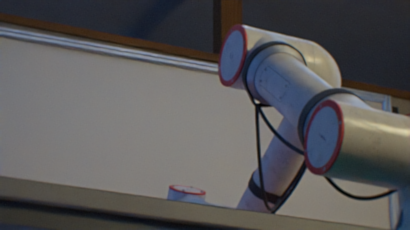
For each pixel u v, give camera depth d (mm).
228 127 3176
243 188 3114
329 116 1765
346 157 1731
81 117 3037
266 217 1596
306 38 4835
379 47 4898
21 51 3056
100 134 3035
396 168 1764
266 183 2325
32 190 1495
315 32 4790
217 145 3141
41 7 4622
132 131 3071
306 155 1810
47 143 2973
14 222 1480
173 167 3069
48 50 3085
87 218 1517
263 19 4699
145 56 3161
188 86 3186
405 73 5106
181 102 3158
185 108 3155
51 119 3005
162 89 3155
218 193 3082
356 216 3199
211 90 3206
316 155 1780
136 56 3146
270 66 2041
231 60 2150
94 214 1522
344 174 1756
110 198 1528
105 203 1523
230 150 3149
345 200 3208
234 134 3174
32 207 1497
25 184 1496
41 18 4700
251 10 4636
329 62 2179
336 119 1743
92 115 3050
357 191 3233
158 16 4682
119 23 4734
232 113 3199
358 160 1739
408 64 5031
